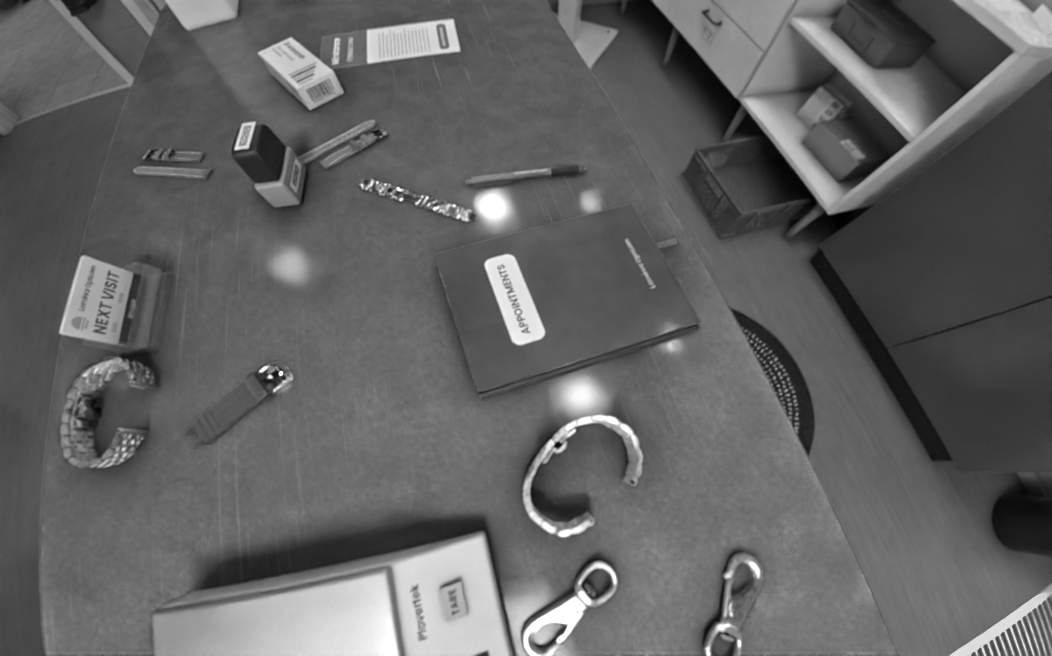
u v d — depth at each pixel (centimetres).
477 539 24.9
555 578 25.6
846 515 106.5
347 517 26.9
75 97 180.7
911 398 115.4
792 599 25.1
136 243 36.2
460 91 45.5
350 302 33.8
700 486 28.2
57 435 28.4
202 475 27.7
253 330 32.6
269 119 43.4
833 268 132.4
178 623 20.4
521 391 30.9
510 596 25.1
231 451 28.5
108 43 156.3
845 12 100.7
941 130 83.6
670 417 30.2
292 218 37.5
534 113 44.0
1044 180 66.7
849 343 128.6
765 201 152.9
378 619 21.0
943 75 100.6
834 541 26.6
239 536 26.1
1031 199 70.1
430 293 34.3
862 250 114.3
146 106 44.9
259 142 31.4
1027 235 72.7
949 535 103.6
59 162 160.3
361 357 31.8
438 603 22.5
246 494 27.3
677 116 172.8
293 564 25.5
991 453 90.1
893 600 97.0
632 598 25.2
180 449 28.4
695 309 34.1
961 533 103.7
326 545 26.1
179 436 28.8
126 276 31.9
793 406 119.0
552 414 30.2
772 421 30.2
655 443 29.4
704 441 29.5
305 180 39.5
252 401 29.6
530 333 30.8
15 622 87.2
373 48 49.0
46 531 25.4
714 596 25.2
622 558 26.2
